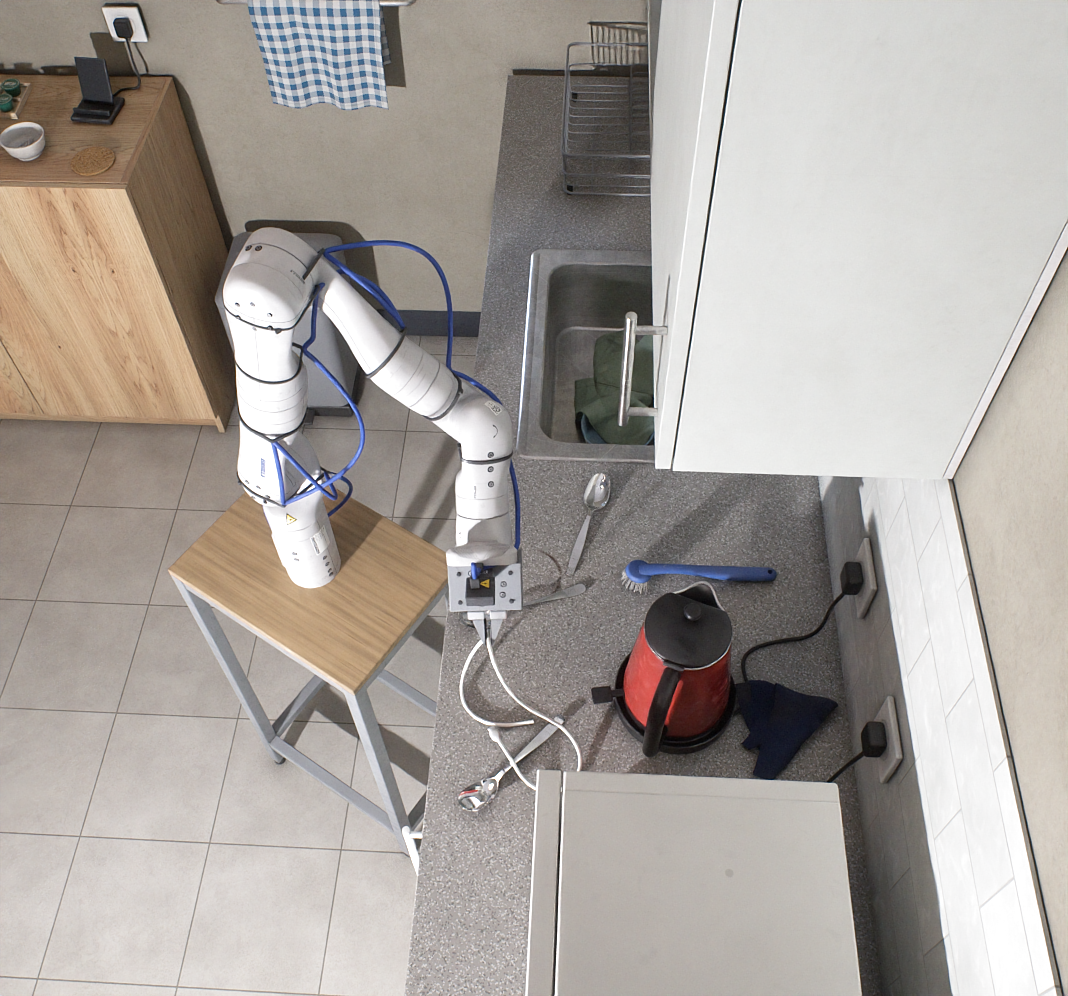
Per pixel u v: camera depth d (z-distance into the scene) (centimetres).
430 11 248.0
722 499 183.9
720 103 83.6
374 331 129.7
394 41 254.6
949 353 104.0
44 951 230.5
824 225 92.4
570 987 114.6
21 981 227.1
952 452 116.1
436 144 277.3
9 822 247.0
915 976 125.7
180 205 272.5
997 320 100.2
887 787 139.3
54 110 257.4
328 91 255.5
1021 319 100.0
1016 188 88.2
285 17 240.0
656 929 117.9
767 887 120.2
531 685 164.6
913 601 131.1
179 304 274.0
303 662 176.8
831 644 167.6
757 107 83.5
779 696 159.0
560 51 254.3
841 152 86.4
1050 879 92.7
